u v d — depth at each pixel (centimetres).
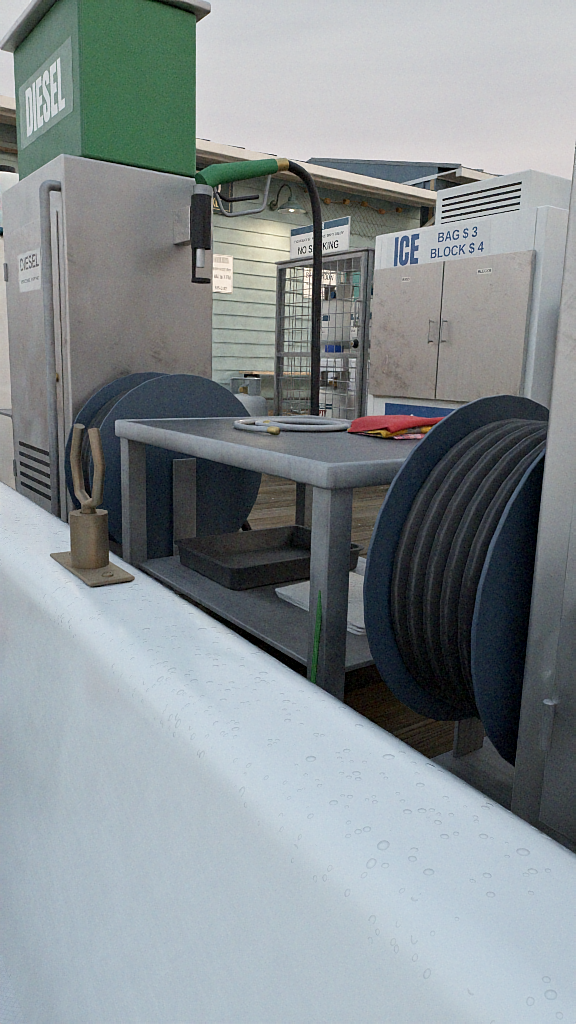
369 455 106.9
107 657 50.5
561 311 66.3
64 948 57.2
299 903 31.5
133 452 152.0
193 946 39.4
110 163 174.1
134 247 180.9
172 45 177.5
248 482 187.3
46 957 61.1
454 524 83.2
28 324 198.5
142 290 184.1
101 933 50.7
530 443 84.7
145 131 177.4
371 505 298.5
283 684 44.9
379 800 33.6
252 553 166.3
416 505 87.7
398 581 87.9
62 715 57.0
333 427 141.5
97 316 178.7
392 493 87.6
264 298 843.9
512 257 322.9
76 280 174.3
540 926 26.5
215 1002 37.5
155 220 182.8
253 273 829.5
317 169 790.5
